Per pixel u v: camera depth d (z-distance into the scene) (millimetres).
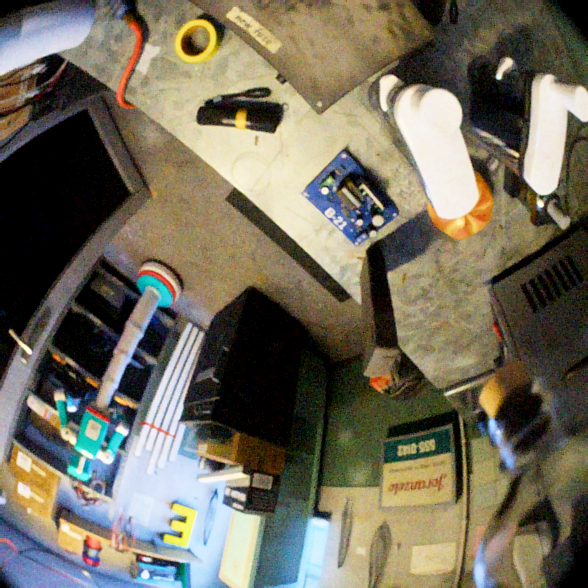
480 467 885
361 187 273
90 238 895
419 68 172
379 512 1197
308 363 2151
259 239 1446
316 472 1685
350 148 268
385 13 105
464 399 833
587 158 111
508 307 299
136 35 154
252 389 1389
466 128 204
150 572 945
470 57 135
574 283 187
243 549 1097
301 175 307
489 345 498
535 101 72
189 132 276
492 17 74
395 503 1109
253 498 1084
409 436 1333
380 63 145
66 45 117
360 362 2137
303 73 165
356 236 348
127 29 150
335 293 1667
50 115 537
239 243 1490
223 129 271
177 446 1790
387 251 370
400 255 370
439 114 92
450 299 415
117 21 135
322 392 2127
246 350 1477
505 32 79
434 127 98
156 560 1057
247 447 1212
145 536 1275
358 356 2191
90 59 169
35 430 1035
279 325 1773
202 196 1278
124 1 105
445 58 151
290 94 231
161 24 157
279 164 300
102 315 1928
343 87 170
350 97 221
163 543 1341
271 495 1161
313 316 1891
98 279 1725
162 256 1675
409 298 434
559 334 195
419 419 1414
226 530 1813
